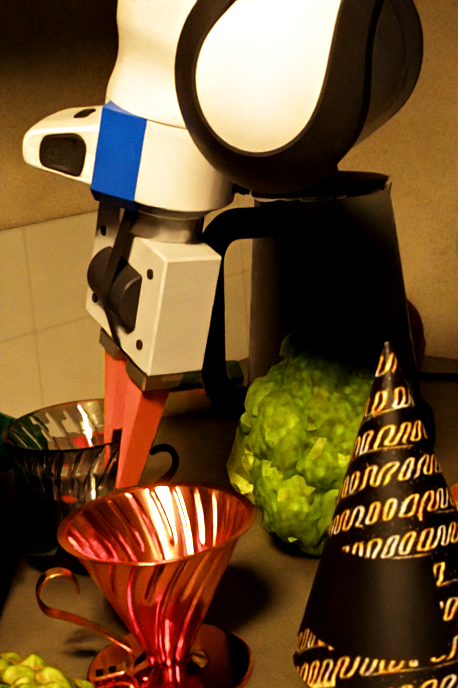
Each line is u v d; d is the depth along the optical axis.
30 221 1.105
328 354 0.773
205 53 0.535
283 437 0.757
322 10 0.515
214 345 0.925
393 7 0.603
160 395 0.736
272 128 0.529
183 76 0.551
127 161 0.656
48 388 1.133
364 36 0.519
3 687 0.475
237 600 0.747
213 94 0.535
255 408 0.788
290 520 0.762
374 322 0.940
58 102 1.116
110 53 1.157
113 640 0.652
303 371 0.768
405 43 0.607
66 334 1.143
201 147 0.566
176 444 1.061
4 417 0.942
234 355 1.325
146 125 0.647
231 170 0.559
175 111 0.642
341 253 0.926
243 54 0.524
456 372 1.203
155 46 0.632
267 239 0.951
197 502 0.692
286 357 0.797
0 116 1.069
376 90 0.561
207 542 0.682
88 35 1.135
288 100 0.523
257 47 0.521
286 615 0.721
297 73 0.520
